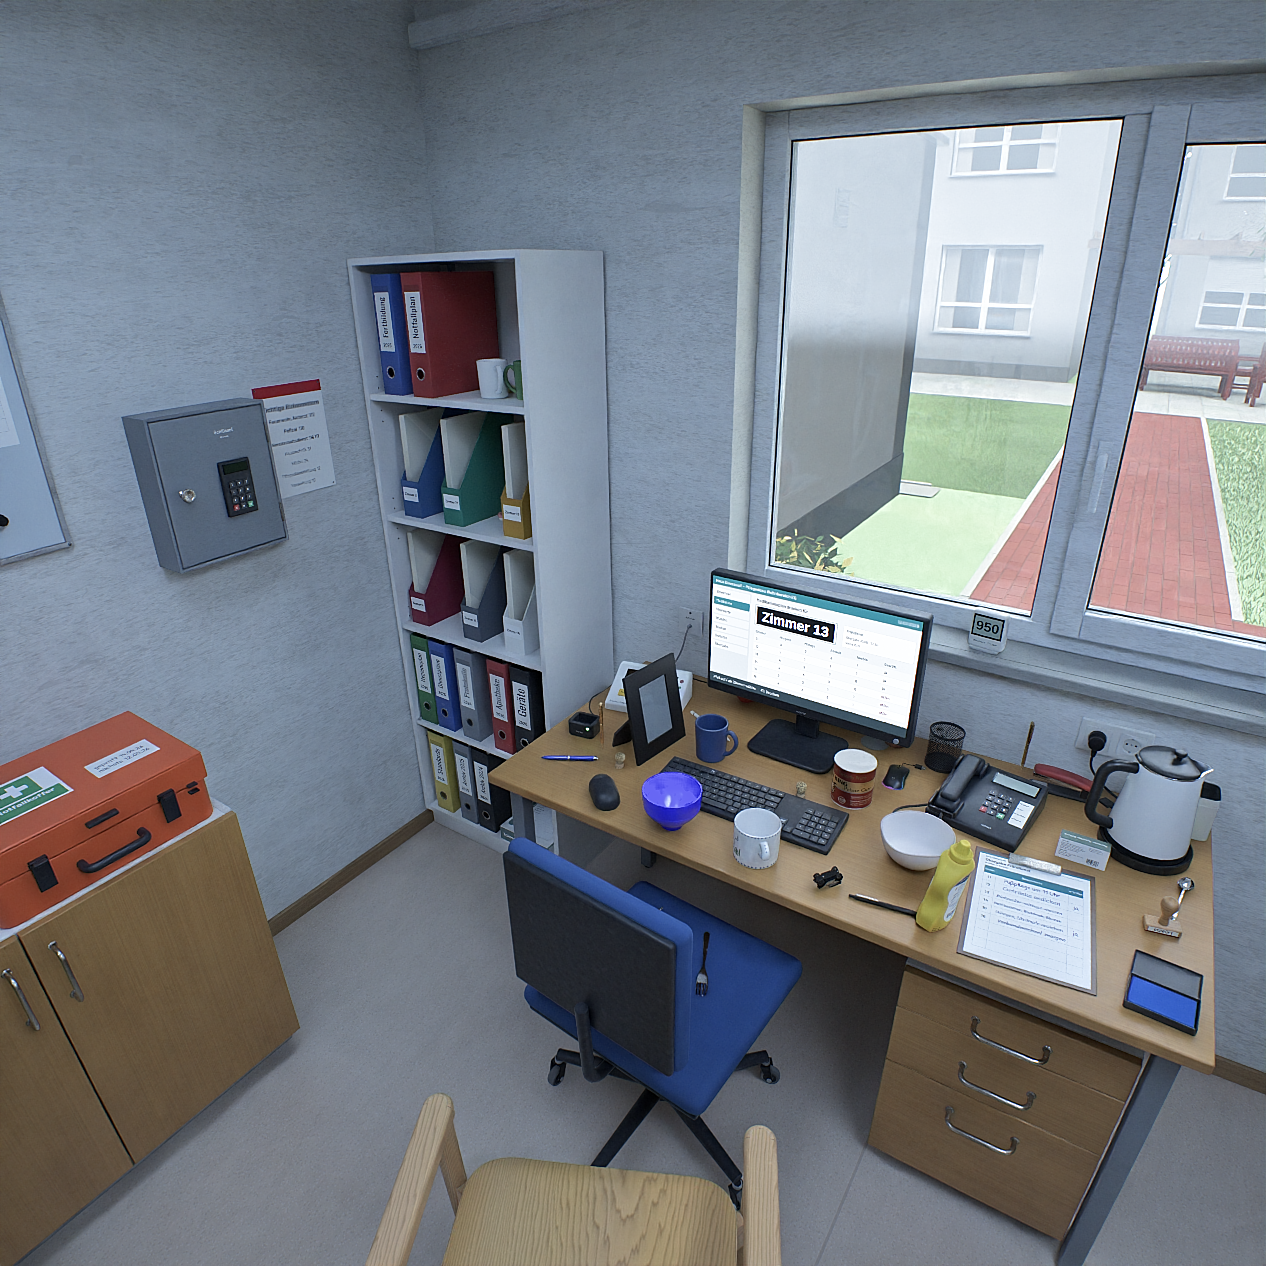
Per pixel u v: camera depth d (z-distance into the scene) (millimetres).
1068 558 1773
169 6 1587
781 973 1669
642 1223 1229
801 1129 1815
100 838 1482
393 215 2193
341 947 2345
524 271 1802
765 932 2386
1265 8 1195
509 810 2719
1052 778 1775
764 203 1885
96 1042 1524
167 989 1640
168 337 1762
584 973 1395
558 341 1957
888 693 1783
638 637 2448
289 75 1845
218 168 1763
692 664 2368
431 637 2529
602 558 2340
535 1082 1939
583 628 2337
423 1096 1903
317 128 1940
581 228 2050
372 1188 1696
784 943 2344
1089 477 1690
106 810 1481
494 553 2412
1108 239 1534
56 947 1405
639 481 2238
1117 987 1287
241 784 2190
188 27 1630
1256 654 1626
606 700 2165
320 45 1890
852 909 1473
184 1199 1662
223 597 2025
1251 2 1202
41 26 1410
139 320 1701
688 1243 1200
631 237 1982
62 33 1442
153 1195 1667
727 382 1982
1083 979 1301
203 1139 1791
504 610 2437
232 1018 1801
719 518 2137
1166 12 1269
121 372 1695
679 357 2030
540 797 1815
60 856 1423
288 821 2356
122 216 1620
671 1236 1210
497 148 2100
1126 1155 1331
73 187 1530
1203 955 1340
